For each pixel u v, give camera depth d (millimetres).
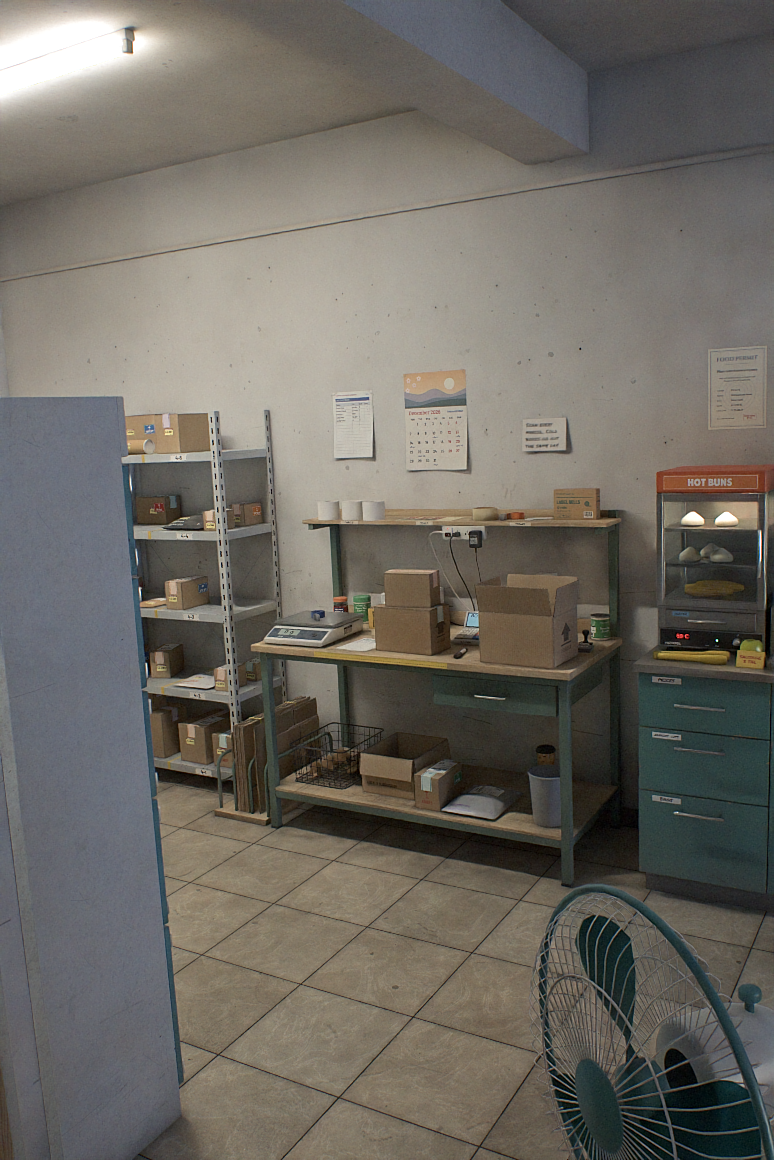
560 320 3985
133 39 3176
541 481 4135
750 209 3564
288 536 4831
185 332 4951
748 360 3650
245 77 3656
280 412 4739
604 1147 968
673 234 3713
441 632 3899
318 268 4508
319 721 4916
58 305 5360
